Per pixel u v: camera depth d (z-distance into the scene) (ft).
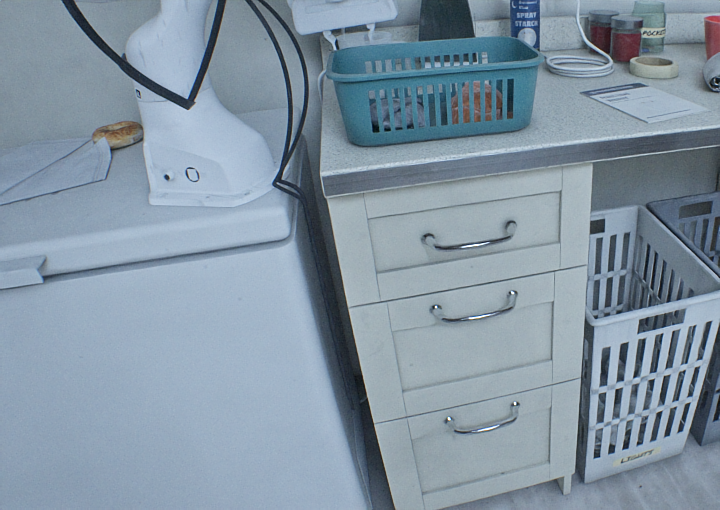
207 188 2.515
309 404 3.005
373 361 3.040
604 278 5.084
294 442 3.094
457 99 2.869
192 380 2.709
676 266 4.383
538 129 2.846
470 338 3.209
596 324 3.492
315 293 3.118
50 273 2.232
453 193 2.744
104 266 2.361
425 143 2.681
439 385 3.266
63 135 3.625
